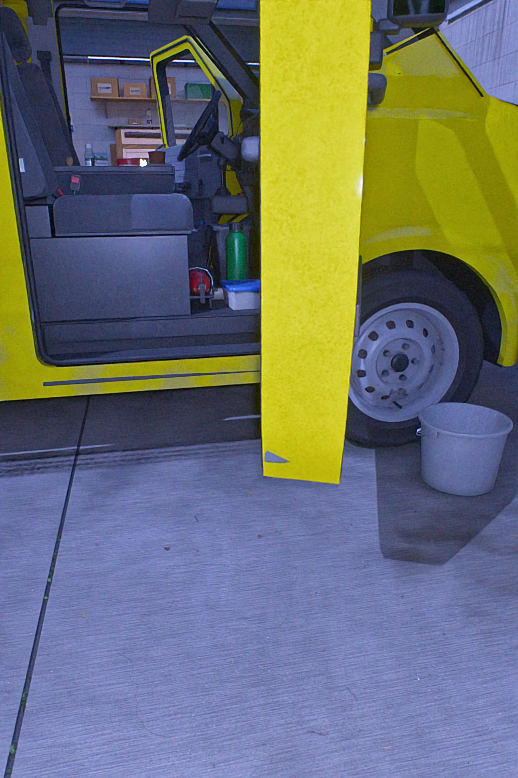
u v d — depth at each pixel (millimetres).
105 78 8592
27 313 1697
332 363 918
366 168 1758
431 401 2101
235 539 1578
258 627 1255
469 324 2015
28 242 1669
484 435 1696
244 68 3236
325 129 808
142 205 1874
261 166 840
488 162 1830
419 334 2021
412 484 1872
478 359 2070
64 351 2201
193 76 9136
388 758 960
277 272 887
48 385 1797
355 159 814
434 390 2112
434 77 1719
